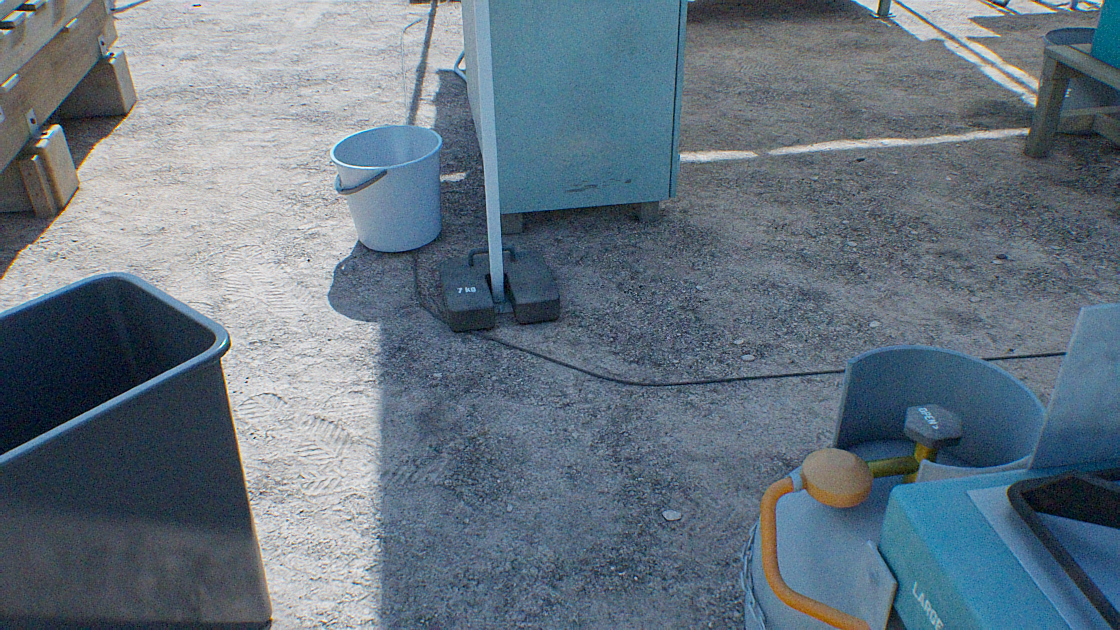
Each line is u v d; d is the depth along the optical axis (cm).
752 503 156.6
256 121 315.3
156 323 122.7
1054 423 60.8
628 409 178.8
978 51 371.6
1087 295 212.1
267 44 393.8
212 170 280.1
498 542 149.9
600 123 227.2
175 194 265.8
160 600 117.8
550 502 157.5
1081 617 52.1
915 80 342.3
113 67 312.7
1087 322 56.5
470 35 266.6
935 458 89.4
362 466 165.9
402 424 175.8
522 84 218.8
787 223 244.7
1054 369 188.0
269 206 257.9
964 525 58.5
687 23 412.9
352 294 217.0
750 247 233.9
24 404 121.1
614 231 242.4
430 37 399.5
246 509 124.2
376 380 187.9
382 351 196.8
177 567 118.0
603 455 167.5
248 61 373.6
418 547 149.2
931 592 57.6
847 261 227.1
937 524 58.6
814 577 90.2
